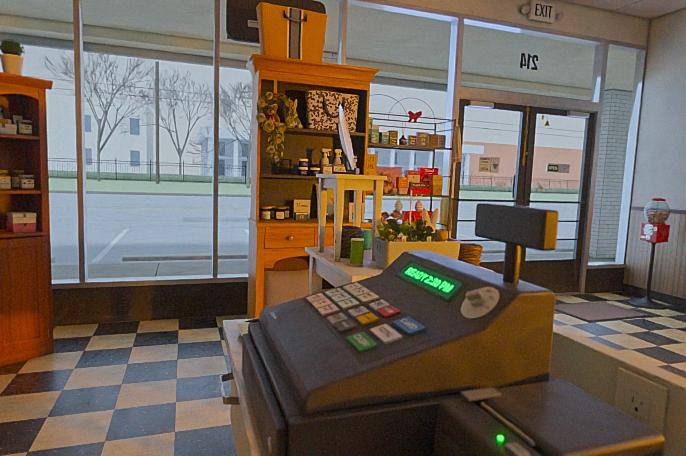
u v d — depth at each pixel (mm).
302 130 3351
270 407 568
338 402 535
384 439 549
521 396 537
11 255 2854
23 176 2933
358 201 2205
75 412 2374
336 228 1932
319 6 3910
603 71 5172
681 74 4972
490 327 593
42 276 3000
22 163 3133
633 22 5231
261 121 3211
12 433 2167
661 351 3591
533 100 4908
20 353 2960
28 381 2695
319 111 3451
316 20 3351
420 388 569
